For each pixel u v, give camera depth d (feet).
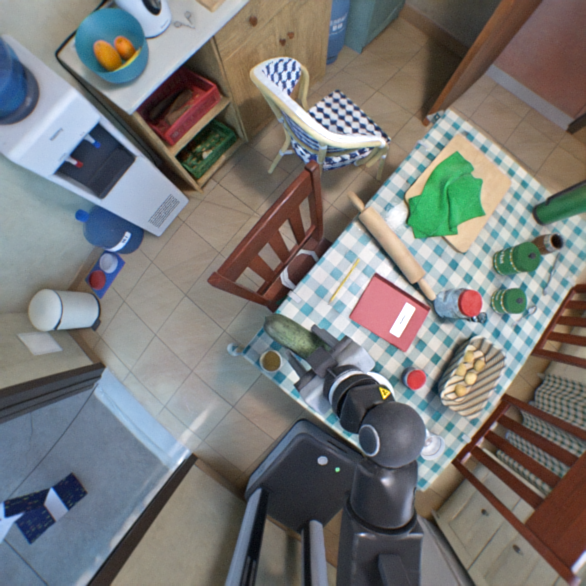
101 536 4.812
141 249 5.236
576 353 4.367
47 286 4.439
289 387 2.574
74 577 4.768
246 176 5.288
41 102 2.081
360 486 0.796
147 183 3.819
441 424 2.508
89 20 2.286
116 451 4.942
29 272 3.922
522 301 2.237
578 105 5.284
